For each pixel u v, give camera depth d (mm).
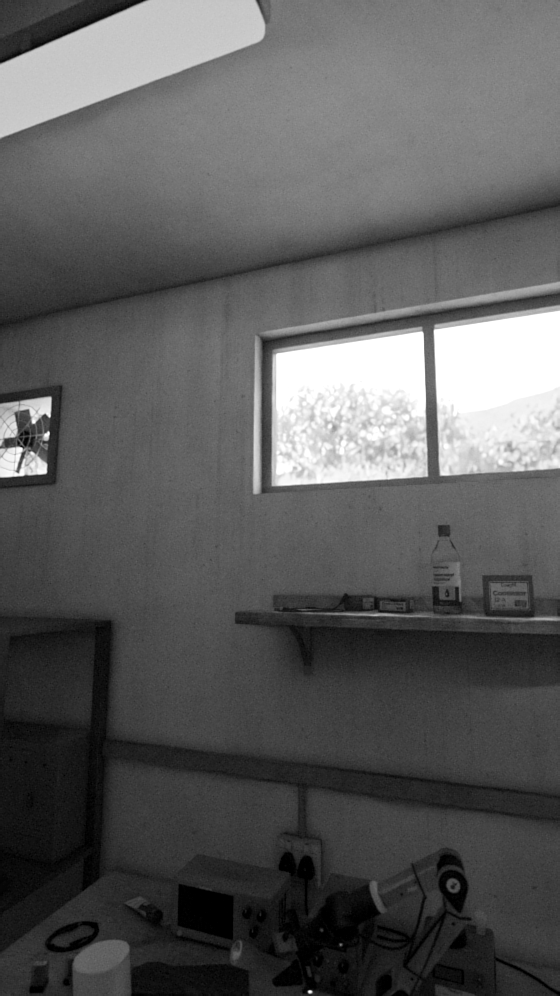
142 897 1762
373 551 1787
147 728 1989
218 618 1950
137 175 1606
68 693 2132
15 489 2375
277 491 2018
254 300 2078
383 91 1327
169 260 2032
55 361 2395
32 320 2479
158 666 2008
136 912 1695
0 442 2520
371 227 1838
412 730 1669
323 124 1424
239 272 2110
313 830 1732
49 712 2151
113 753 1991
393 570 1755
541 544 1614
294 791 1770
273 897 1497
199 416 2094
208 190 1666
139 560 2100
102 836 1994
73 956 1412
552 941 1471
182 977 1397
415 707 1675
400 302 1871
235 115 1397
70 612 2182
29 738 1948
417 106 1369
